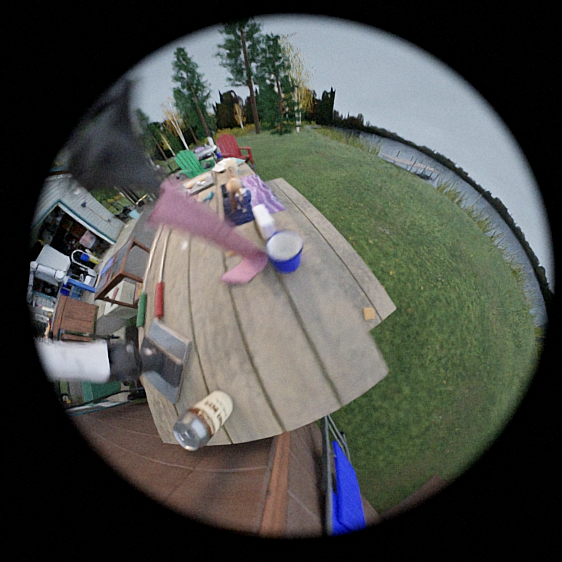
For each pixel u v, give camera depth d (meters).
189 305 0.283
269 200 0.468
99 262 1.599
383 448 0.371
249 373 0.211
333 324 0.252
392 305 0.545
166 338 0.222
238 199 0.492
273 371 0.213
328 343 0.235
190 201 0.108
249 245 0.250
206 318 0.265
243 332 0.251
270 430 0.153
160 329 0.232
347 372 0.205
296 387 0.197
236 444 0.179
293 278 0.306
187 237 0.403
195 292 0.297
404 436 0.382
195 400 0.173
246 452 0.149
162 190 0.076
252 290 0.295
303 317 0.262
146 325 0.249
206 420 0.102
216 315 0.268
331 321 0.255
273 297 0.285
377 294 0.578
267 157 2.993
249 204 0.464
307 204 0.935
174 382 0.171
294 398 0.187
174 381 0.172
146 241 1.576
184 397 0.173
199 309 0.275
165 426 0.120
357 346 0.227
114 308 0.641
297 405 0.180
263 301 0.282
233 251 0.249
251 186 0.547
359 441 0.455
